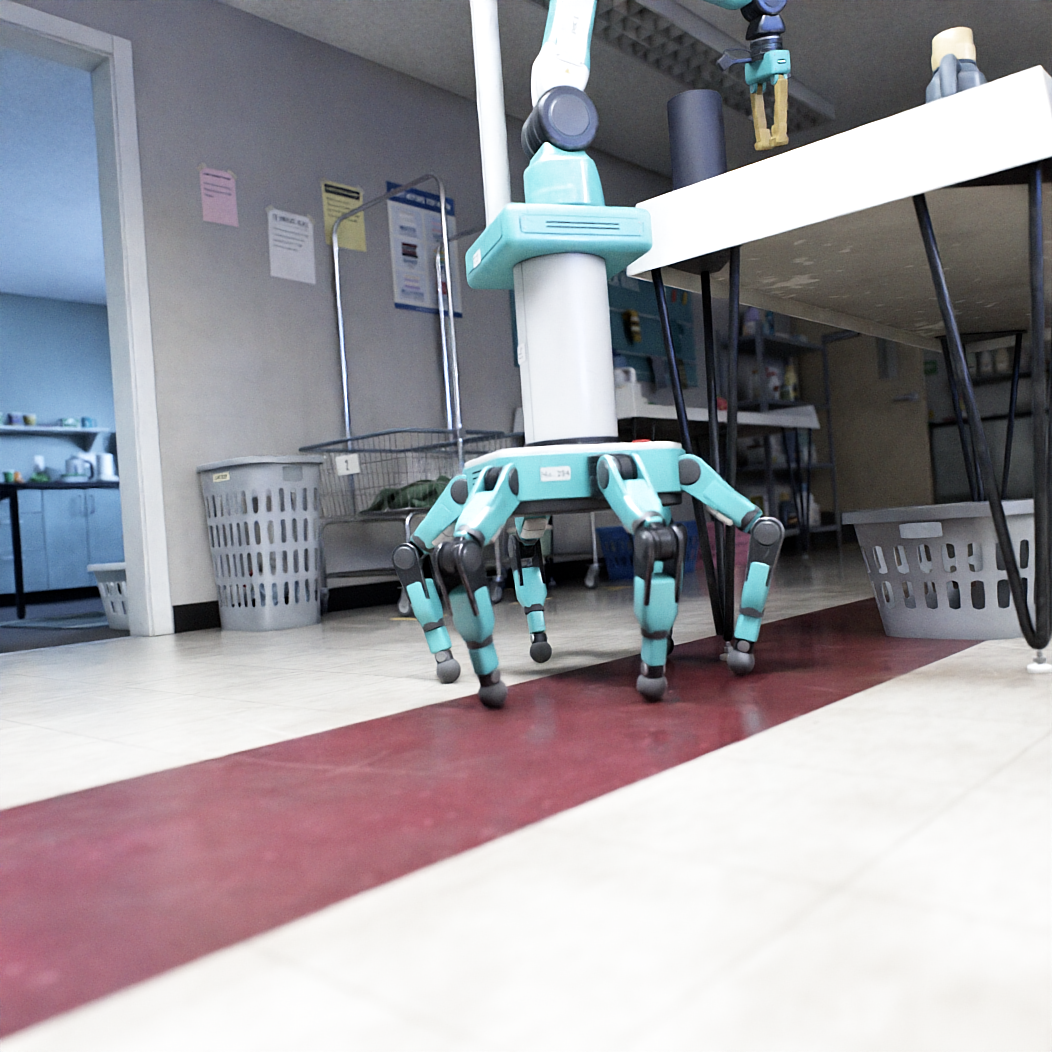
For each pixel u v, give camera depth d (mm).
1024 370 7654
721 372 6437
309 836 941
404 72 4533
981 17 4409
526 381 1744
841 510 7095
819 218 1629
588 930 675
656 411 4533
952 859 759
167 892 813
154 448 3517
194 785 1184
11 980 662
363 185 4322
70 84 4416
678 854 815
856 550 6265
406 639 2730
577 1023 550
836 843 814
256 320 3878
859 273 2164
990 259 2122
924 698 1388
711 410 1978
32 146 5038
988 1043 500
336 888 793
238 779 1198
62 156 5189
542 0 3881
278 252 3970
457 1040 541
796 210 1659
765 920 670
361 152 4324
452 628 2956
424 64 4471
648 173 5992
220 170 3796
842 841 818
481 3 1888
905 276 2224
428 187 4613
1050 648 1754
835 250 1956
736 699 1483
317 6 3925
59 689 2190
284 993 613
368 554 4225
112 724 1669
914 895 695
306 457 3423
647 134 5466
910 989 561
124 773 1279
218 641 3093
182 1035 569
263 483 3322
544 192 1729
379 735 1406
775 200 1689
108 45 3475
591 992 585
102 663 2682
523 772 1130
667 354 1897
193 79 3732
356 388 4228
